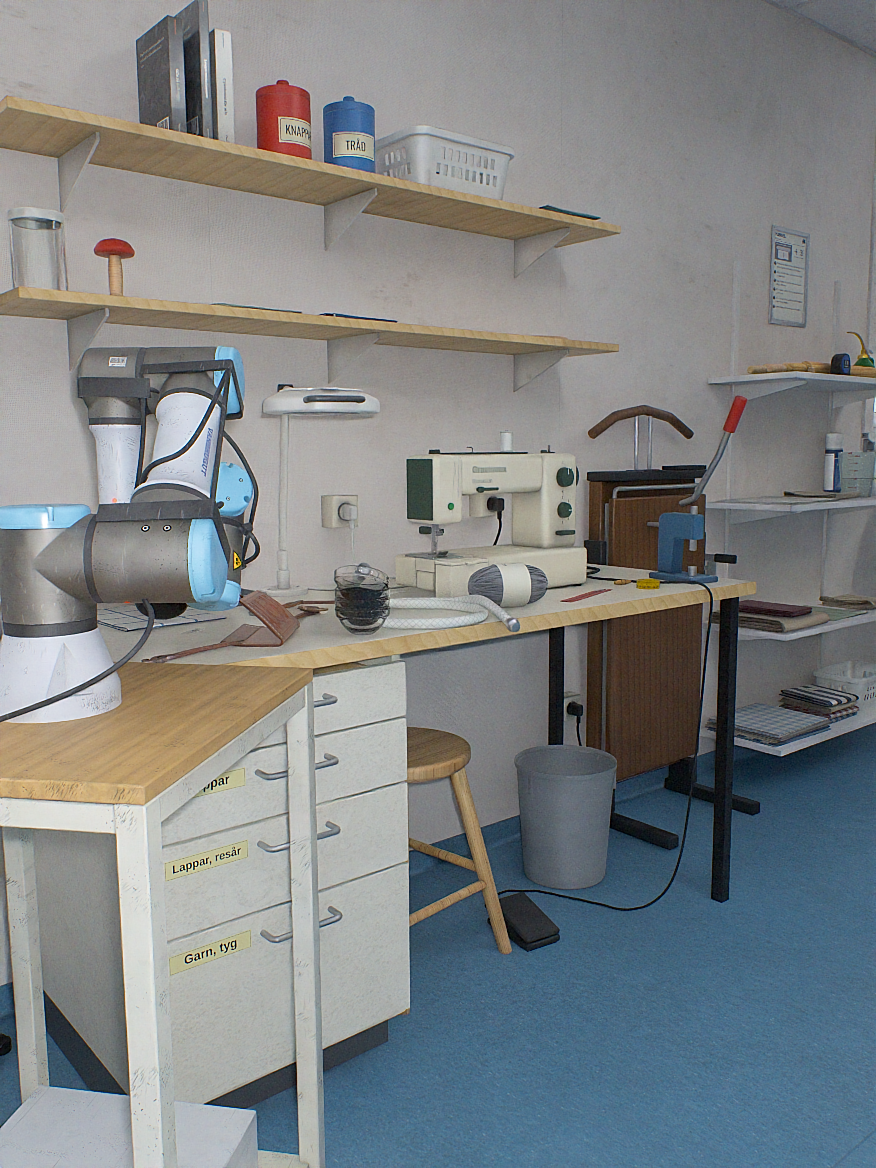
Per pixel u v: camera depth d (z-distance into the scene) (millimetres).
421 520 1937
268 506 2093
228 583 1117
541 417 2583
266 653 1437
